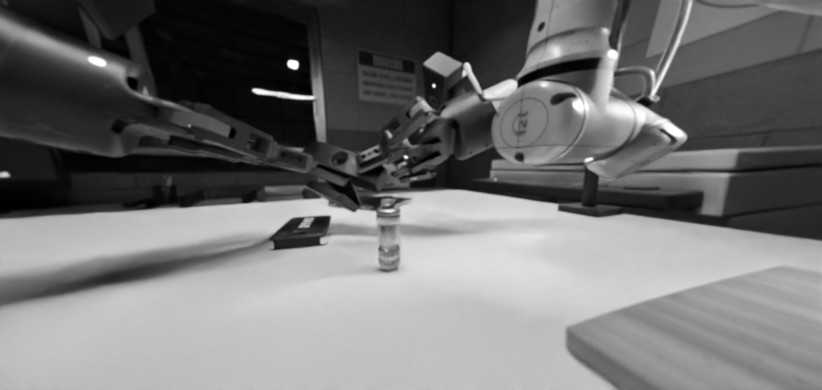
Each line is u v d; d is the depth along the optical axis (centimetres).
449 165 225.7
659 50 102.0
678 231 31.8
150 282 19.5
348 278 18.6
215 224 36.8
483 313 14.3
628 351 10.4
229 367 11.2
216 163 153.6
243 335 13.0
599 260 22.3
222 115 19.1
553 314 14.4
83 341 13.9
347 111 182.4
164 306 16.2
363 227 33.5
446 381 10.1
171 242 28.9
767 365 10.6
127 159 139.5
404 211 44.4
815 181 66.4
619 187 61.8
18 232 36.1
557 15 18.7
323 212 44.3
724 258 23.9
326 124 179.3
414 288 17.0
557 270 20.0
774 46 84.8
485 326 13.2
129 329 14.4
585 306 15.3
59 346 13.8
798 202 65.0
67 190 134.0
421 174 33.6
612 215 39.8
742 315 13.5
